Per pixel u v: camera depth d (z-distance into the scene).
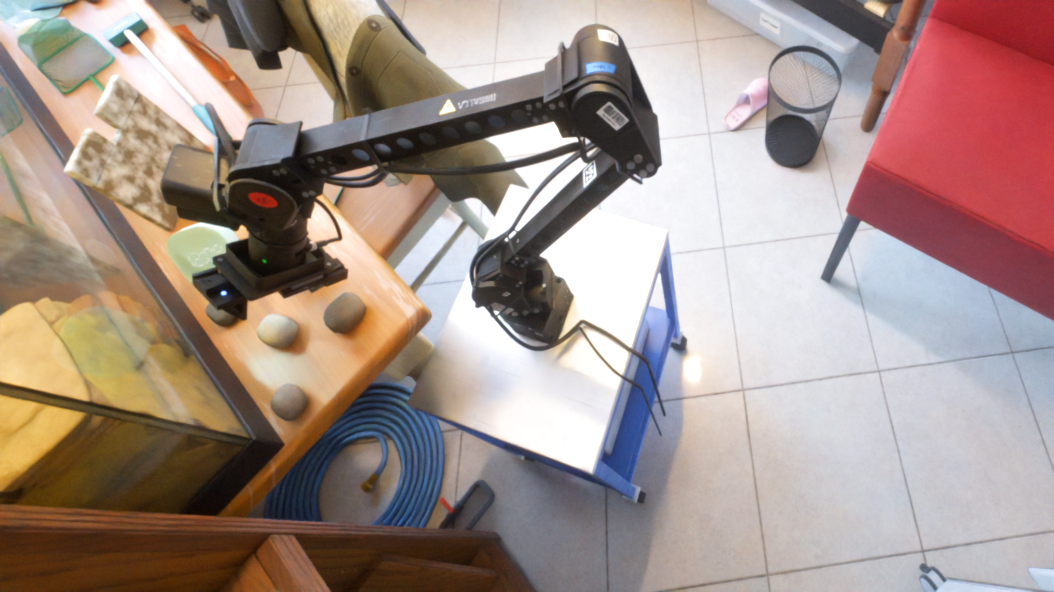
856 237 1.627
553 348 0.869
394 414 1.410
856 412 1.405
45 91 0.886
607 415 0.822
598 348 0.868
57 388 0.467
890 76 1.558
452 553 1.092
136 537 0.468
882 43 1.526
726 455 1.365
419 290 1.574
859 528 1.289
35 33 0.860
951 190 1.044
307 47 0.929
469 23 2.047
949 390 1.426
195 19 2.079
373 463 1.370
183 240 0.679
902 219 1.150
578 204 0.619
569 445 0.804
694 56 1.956
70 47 0.865
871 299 1.540
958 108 1.101
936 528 1.286
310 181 0.507
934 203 1.061
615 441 1.167
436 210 1.222
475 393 0.840
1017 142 1.059
